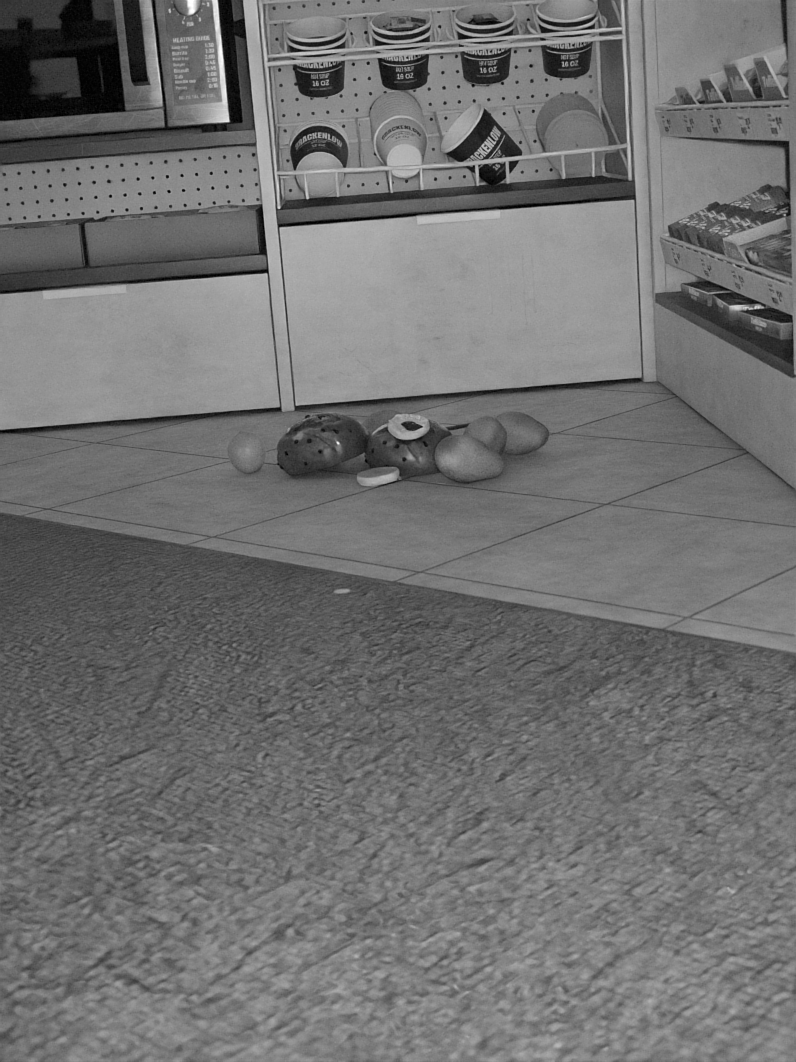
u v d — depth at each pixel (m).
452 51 2.586
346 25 2.625
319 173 2.619
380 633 1.469
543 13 2.666
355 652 1.422
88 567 1.775
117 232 2.646
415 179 2.921
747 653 1.342
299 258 2.639
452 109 2.896
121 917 0.971
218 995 0.874
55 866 1.046
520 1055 0.797
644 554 1.684
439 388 2.697
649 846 1.010
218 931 0.944
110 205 2.911
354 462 2.251
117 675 1.410
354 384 2.690
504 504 1.945
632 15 2.572
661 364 2.652
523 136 2.911
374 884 0.987
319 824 1.078
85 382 2.672
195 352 2.668
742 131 2.058
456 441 2.047
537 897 0.955
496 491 2.014
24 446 2.566
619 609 1.509
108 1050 0.830
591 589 1.578
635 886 0.960
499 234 2.643
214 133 2.593
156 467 2.323
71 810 1.132
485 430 2.150
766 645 1.380
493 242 2.646
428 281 2.656
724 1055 0.784
